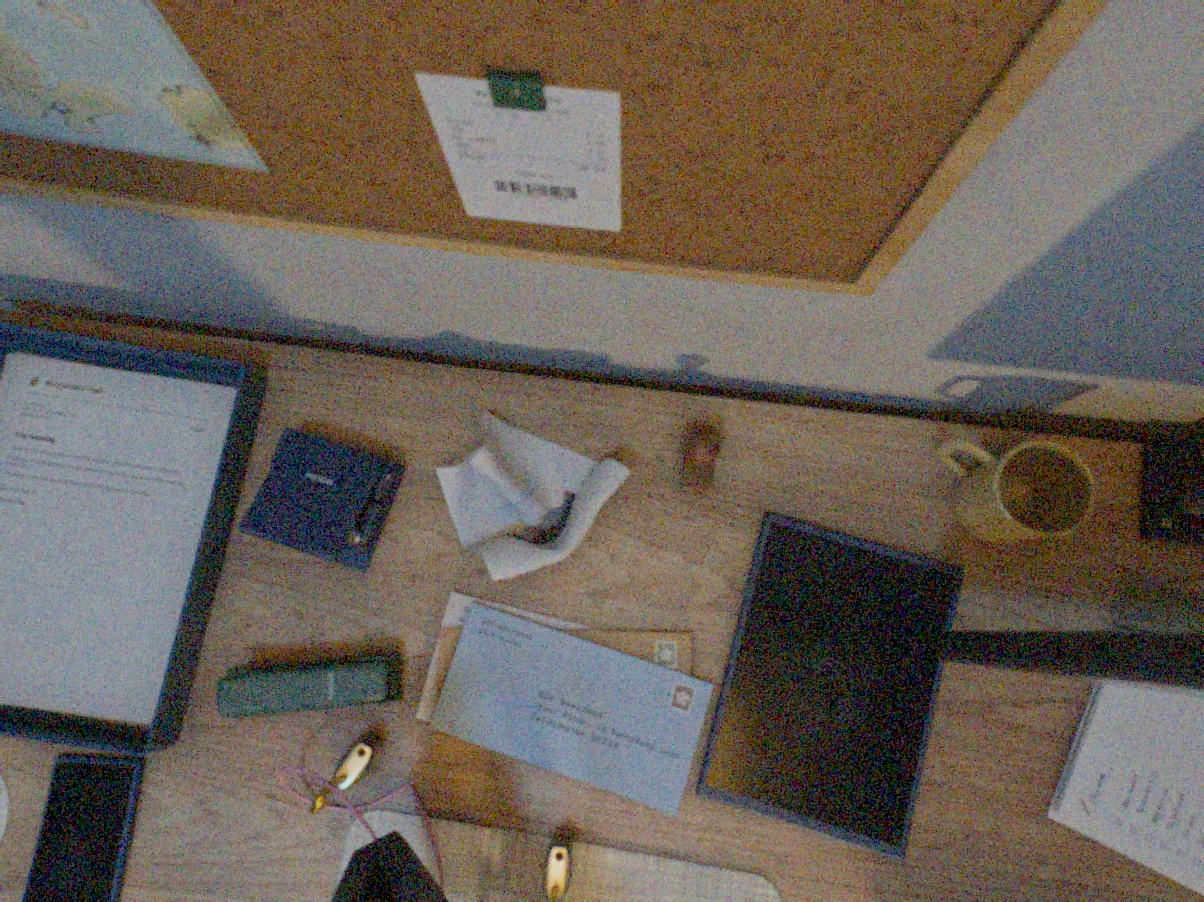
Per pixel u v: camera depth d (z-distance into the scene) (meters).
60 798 0.750
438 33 0.363
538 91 0.382
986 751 0.748
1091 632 0.442
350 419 0.811
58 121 0.479
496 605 0.774
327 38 0.376
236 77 0.415
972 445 0.710
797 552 0.771
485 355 0.844
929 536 0.780
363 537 0.762
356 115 0.432
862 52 0.342
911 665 0.752
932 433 0.796
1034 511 0.773
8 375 0.814
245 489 0.801
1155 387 0.707
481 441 0.772
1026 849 0.734
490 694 0.757
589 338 0.754
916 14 0.320
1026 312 0.594
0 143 0.519
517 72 0.381
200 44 0.394
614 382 0.878
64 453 0.801
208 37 0.388
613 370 0.837
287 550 0.791
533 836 0.742
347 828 0.749
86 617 0.774
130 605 0.775
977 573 0.773
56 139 0.499
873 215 0.462
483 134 0.429
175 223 0.631
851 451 0.795
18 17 0.397
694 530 0.785
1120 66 0.358
